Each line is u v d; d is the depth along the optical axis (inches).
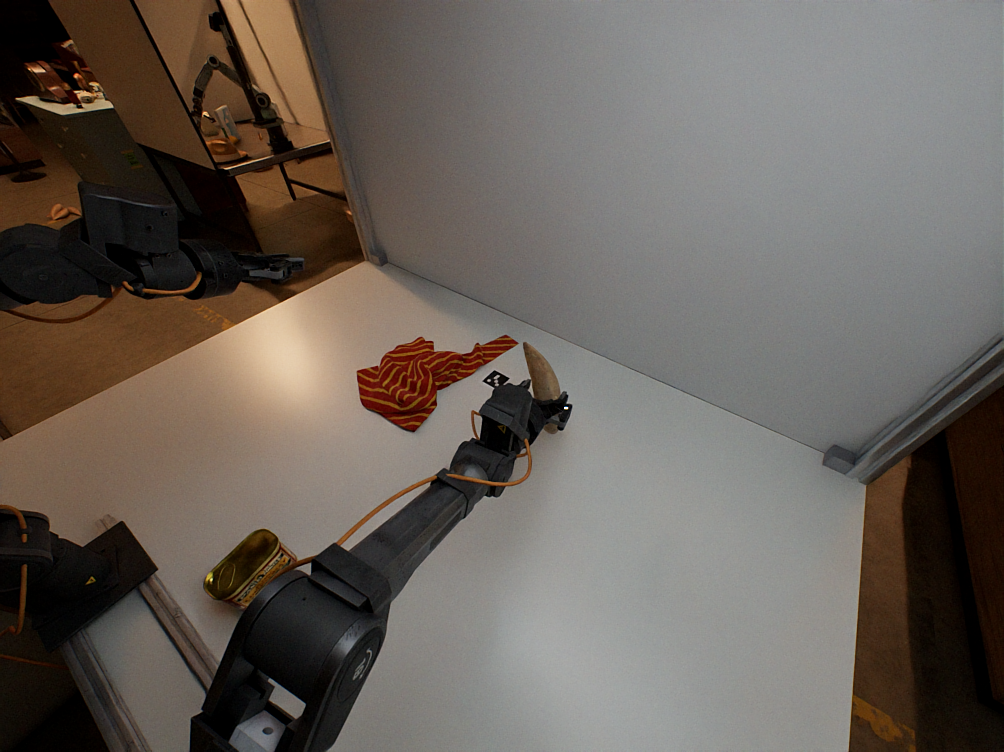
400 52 33.13
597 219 31.67
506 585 24.71
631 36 23.42
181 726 19.81
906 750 45.36
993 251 20.01
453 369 38.26
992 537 55.21
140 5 104.37
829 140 21.11
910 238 21.54
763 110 21.94
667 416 34.71
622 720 20.22
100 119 107.60
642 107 25.25
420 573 25.13
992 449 61.93
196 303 106.10
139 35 80.57
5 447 31.40
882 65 18.55
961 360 23.39
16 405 79.91
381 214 47.83
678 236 28.74
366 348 40.59
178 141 99.11
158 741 19.41
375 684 21.11
